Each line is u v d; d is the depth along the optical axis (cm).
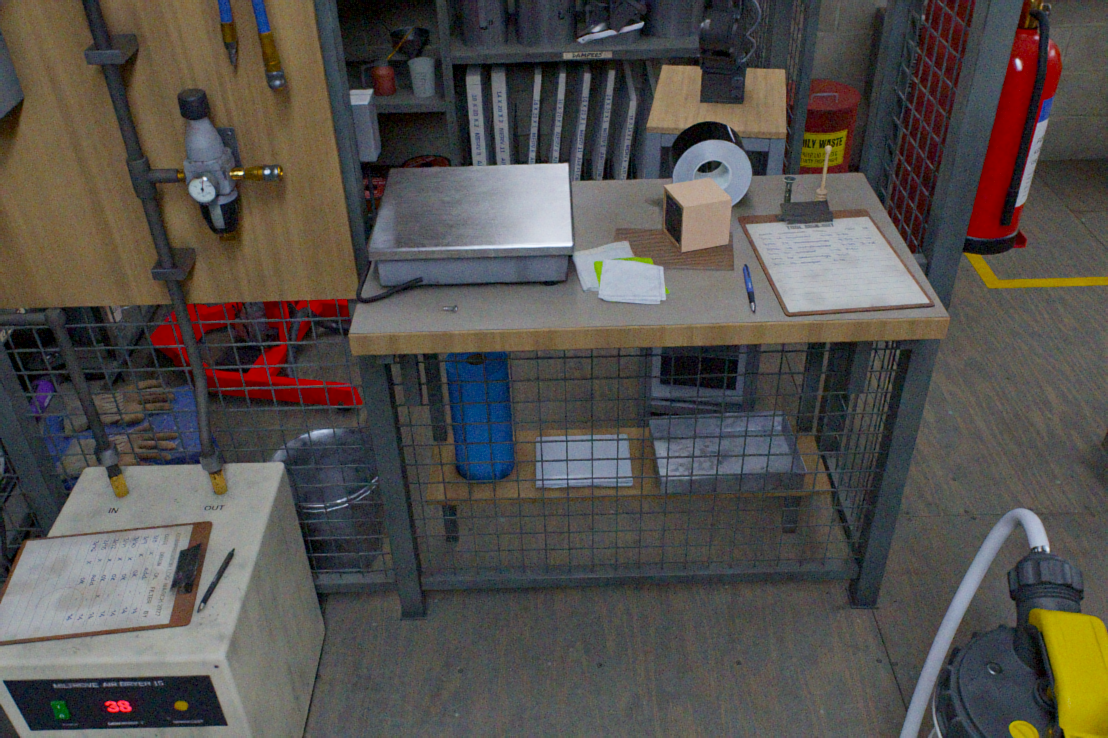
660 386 263.1
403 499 200.3
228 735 162.4
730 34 212.8
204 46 144.6
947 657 209.3
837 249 164.4
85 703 156.8
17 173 156.0
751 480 203.9
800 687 204.3
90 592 161.5
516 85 381.5
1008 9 144.3
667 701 202.5
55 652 152.4
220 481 178.2
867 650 211.3
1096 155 400.5
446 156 398.3
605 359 299.2
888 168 197.2
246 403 286.6
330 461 240.0
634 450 217.1
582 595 225.6
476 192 165.9
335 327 312.1
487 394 196.4
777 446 216.7
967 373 288.6
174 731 161.6
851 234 168.4
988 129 155.1
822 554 233.6
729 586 226.5
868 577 215.0
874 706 200.2
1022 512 146.7
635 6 155.3
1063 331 304.3
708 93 223.9
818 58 376.3
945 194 161.9
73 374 163.9
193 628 155.4
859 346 176.1
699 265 161.3
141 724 160.1
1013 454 259.9
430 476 212.2
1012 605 219.9
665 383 263.5
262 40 134.8
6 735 200.4
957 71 168.3
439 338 149.4
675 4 327.6
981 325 308.1
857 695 202.4
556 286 158.2
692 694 203.7
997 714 127.9
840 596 223.3
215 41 144.2
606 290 155.0
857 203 178.2
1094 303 316.3
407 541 207.3
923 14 356.8
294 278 167.7
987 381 285.2
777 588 225.7
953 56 169.8
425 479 258.4
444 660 212.2
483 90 353.6
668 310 151.7
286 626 185.0
